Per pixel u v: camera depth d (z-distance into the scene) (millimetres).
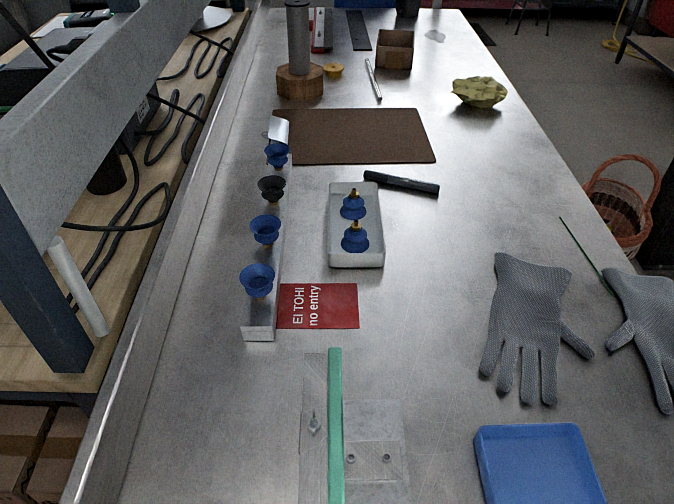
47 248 489
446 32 1459
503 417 520
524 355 570
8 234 421
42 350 523
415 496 458
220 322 617
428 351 586
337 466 379
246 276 593
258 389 545
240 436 503
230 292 655
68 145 523
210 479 469
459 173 876
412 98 1106
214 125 855
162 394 539
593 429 508
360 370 565
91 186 808
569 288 664
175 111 1053
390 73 1213
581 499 451
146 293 547
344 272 685
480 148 942
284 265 695
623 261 705
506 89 1071
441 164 897
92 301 561
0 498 934
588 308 637
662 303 622
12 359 569
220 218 774
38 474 936
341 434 400
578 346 576
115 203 803
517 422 516
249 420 517
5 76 791
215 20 1498
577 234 751
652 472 472
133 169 831
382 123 1008
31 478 929
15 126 437
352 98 1103
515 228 761
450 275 682
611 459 483
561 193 833
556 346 575
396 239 739
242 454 489
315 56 1297
